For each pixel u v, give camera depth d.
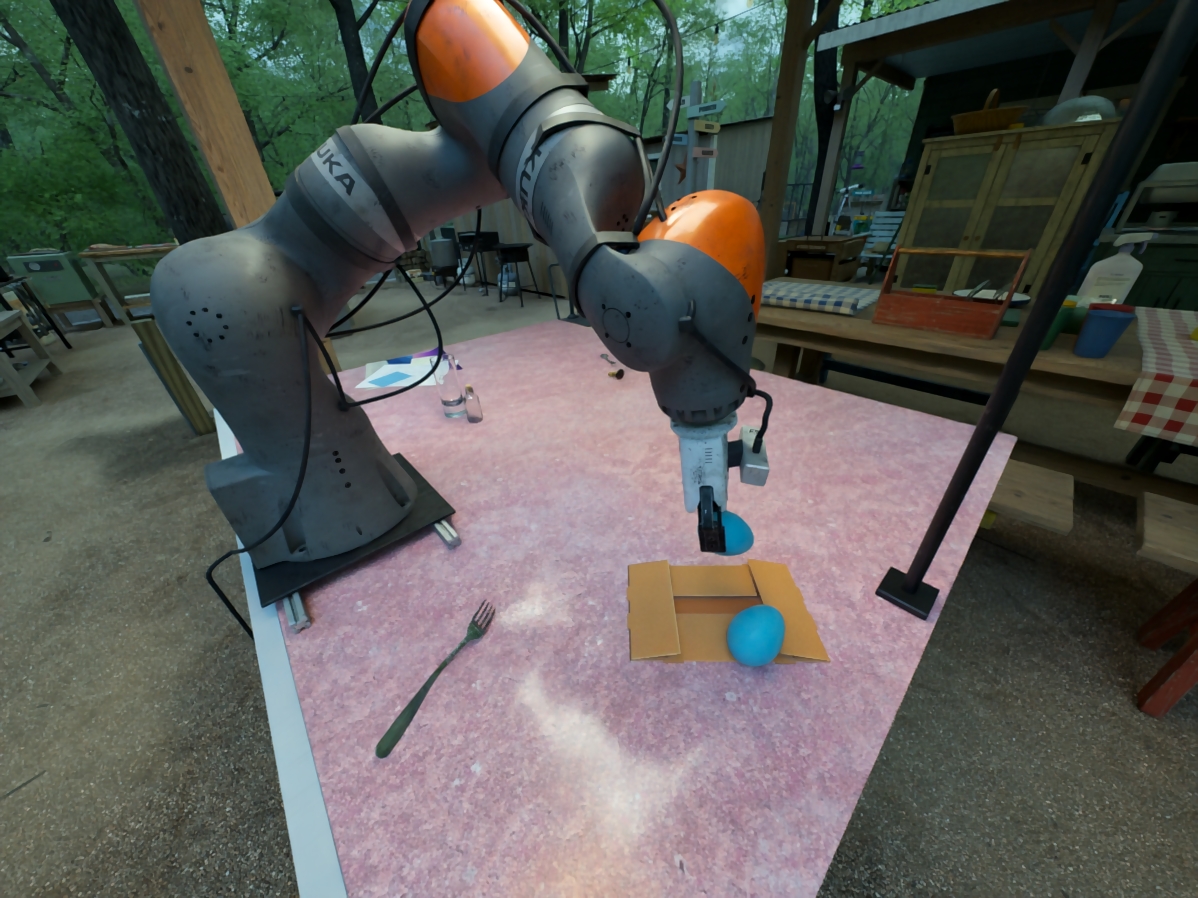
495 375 1.377
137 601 1.498
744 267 0.338
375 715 0.460
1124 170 0.312
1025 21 3.540
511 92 0.406
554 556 0.657
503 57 0.404
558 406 1.145
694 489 0.454
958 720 1.056
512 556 0.660
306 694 0.483
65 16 1.745
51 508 2.017
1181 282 2.363
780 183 3.491
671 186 9.247
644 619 0.543
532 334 1.800
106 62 1.834
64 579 1.606
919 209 3.155
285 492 0.603
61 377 3.781
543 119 0.401
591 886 0.338
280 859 0.880
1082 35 4.441
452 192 0.536
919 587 0.563
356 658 0.520
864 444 0.909
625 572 0.622
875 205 12.161
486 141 0.435
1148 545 0.951
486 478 0.854
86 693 1.210
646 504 0.760
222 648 1.319
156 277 0.458
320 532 0.625
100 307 5.436
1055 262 0.356
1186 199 2.319
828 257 4.068
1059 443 2.149
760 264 0.357
